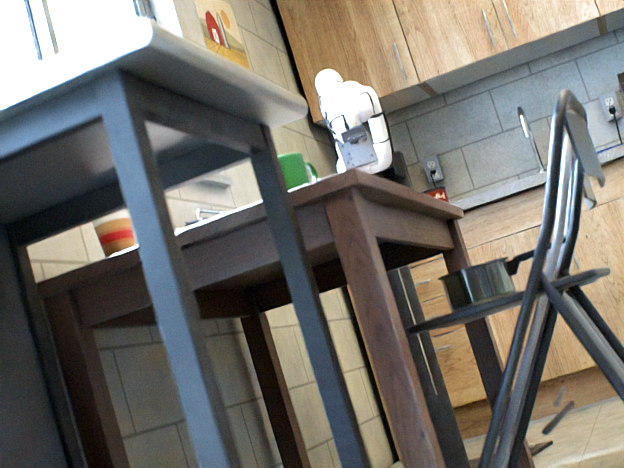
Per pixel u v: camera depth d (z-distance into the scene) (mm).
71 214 1887
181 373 1240
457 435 3022
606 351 2229
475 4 4246
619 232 3774
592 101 4397
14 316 1860
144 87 1359
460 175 4566
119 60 1273
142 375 2382
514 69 4513
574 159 2276
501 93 4526
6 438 1716
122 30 1258
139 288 1976
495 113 4530
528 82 4490
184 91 1475
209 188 3159
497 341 3898
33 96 1303
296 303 1733
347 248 1826
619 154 3750
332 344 1735
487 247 3930
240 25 4018
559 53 4453
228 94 1554
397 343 1788
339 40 4428
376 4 4383
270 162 1761
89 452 1971
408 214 2318
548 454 2931
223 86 1507
